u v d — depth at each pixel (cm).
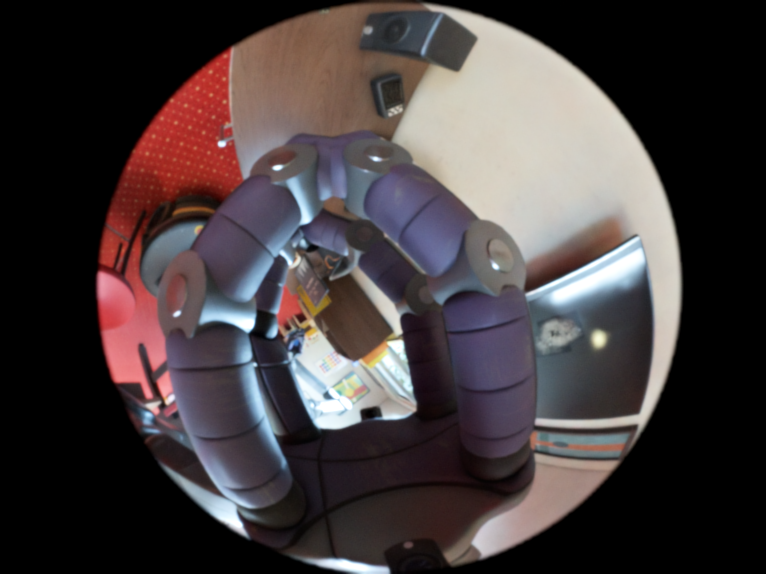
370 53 10.4
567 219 19.9
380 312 110.9
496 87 13.1
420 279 7.8
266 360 5.5
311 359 340.6
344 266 75.6
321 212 7.8
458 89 18.1
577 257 21.2
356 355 95.5
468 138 25.6
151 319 42.6
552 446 38.4
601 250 16.0
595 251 17.2
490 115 18.8
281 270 7.2
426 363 6.9
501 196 28.8
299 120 19.1
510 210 29.0
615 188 8.4
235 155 40.7
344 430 6.2
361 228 7.9
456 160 31.1
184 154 19.7
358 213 5.1
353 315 104.0
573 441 26.7
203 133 20.2
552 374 28.4
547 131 13.2
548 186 19.9
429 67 16.5
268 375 5.3
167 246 27.3
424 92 22.9
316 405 67.6
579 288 18.5
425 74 18.7
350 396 336.4
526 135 16.9
